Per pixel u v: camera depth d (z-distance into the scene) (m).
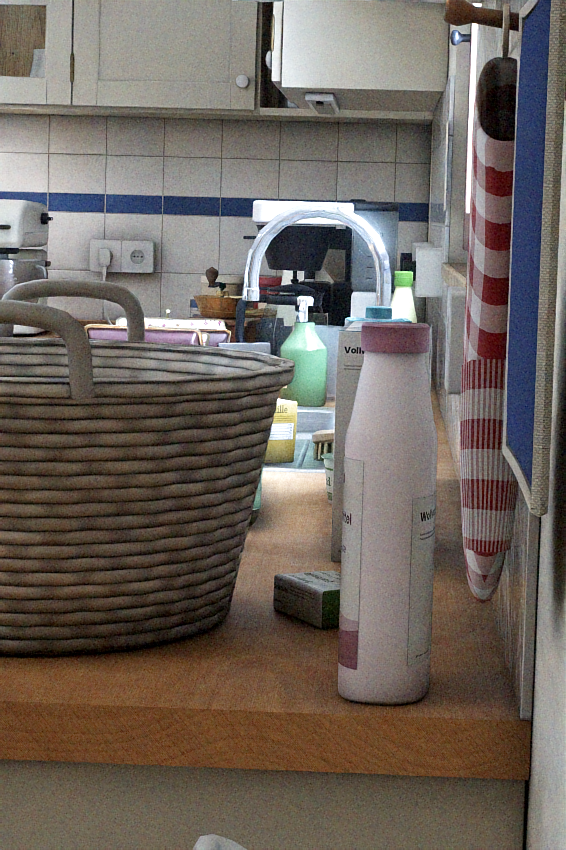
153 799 1.398
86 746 1.385
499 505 1.102
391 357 1.406
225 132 5.572
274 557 1.989
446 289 3.394
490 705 1.411
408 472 1.386
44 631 1.513
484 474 1.099
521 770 1.372
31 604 1.504
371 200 5.570
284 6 4.040
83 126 5.588
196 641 1.593
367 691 1.400
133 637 1.544
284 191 5.579
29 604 1.503
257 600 1.767
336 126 5.556
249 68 5.233
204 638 1.605
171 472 1.521
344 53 4.043
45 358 1.877
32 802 1.403
